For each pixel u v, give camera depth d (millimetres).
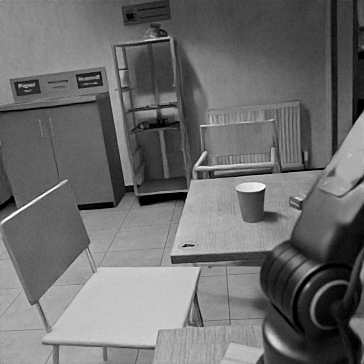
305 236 349
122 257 2582
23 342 1861
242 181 1403
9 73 3690
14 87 3703
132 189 3925
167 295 1278
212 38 3450
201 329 658
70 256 1337
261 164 1634
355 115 3347
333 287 321
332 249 326
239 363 554
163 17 3427
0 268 2645
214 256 915
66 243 1330
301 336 338
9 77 3701
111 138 3589
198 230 1044
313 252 336
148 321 1160
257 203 1026
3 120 3372
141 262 2484
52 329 1179
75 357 1718
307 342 337
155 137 3754
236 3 3352
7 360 1753
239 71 3513
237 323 1805
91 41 3543
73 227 1391
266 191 1272
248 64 3489
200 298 2031
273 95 3549
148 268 1465
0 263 2719
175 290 1301
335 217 326
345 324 327
